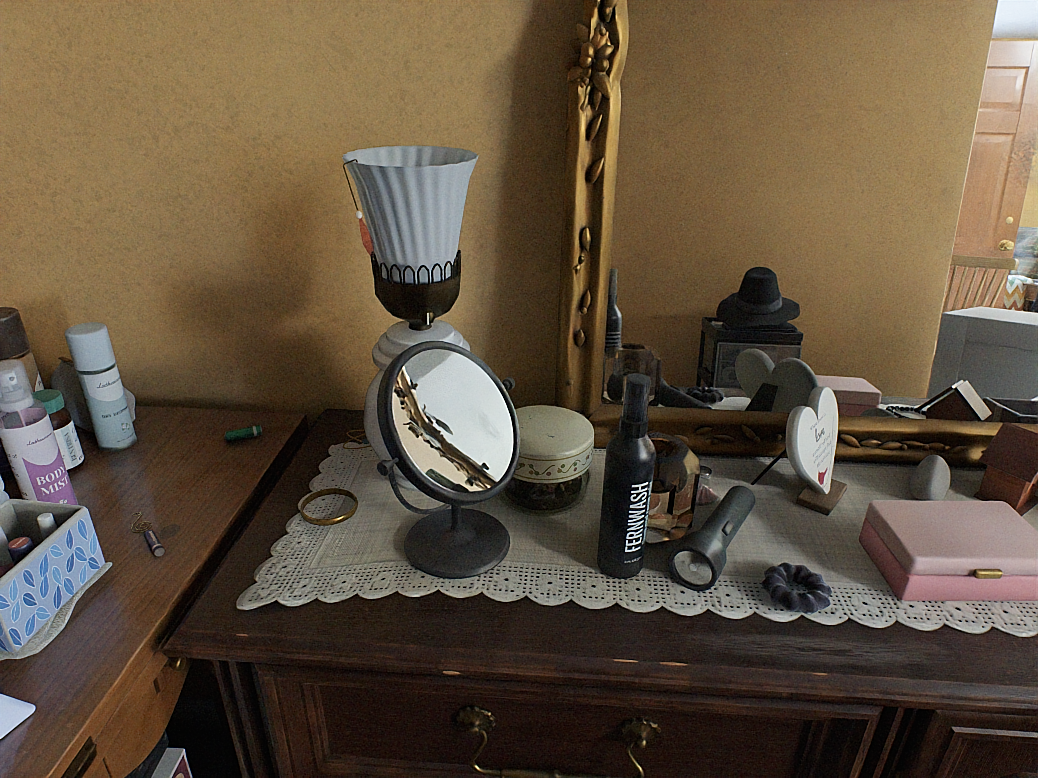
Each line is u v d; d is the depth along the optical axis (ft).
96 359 2.986
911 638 2.239
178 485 2.956
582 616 2.304
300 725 2.466
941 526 2.446
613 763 2.504
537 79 2.858
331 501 2.836
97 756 2.000
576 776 2.409
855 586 2.441
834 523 2.754
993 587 2.352
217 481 2.986
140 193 3.191
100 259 3.351
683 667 2.135
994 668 2.137
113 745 2.201
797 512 2.814
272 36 2.857
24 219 3.288
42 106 3.049
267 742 2.574
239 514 2.828
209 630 2.230
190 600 2.483
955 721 2.179
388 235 2.417
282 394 3.615
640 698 2.210
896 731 2.268
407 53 2.849
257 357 3.528
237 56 2.901
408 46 2.837
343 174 3.087
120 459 3.127
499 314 3.330
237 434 3.260
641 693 2.213
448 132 2.976
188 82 2.961
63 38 2.918
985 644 2.221
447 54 2.840
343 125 2.994
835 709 2.177
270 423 3.428
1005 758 2.330
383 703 2.449
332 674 2.269
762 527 2.725
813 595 2.316
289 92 2.950
